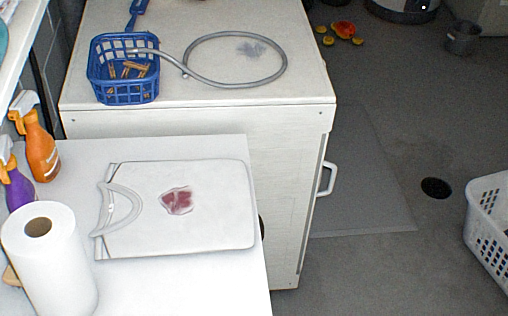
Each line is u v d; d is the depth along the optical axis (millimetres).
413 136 2705
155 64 1244
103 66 1355
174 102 1273
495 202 2243
